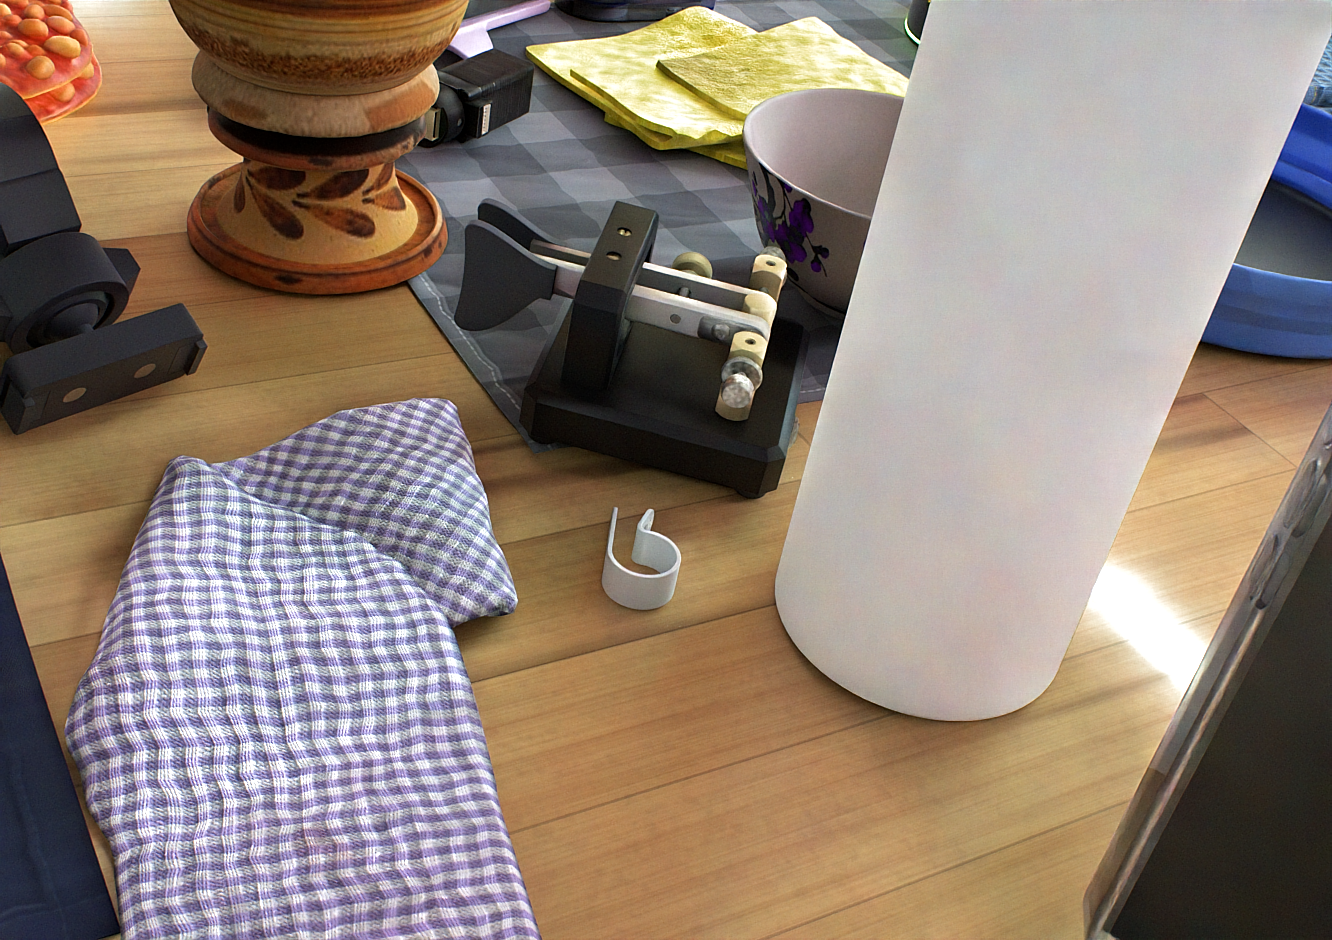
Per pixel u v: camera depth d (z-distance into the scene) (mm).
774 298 443
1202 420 495
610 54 645
